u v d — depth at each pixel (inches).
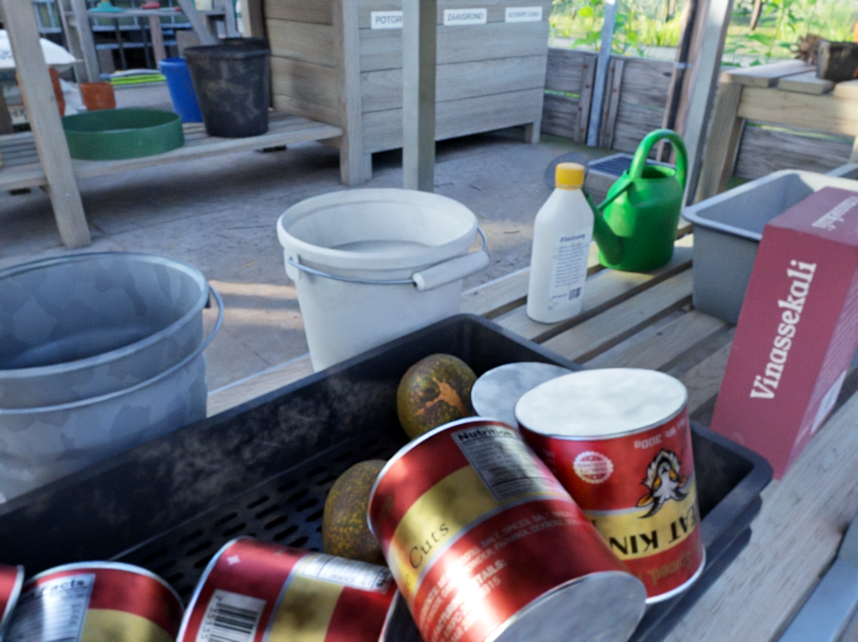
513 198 88.26
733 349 23.95
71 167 67.17
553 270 33.63
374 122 91.85
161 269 22.80
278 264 67.38
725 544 16.59
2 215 79.37
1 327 21.54
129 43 180.52
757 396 23.91
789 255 21.50
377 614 12.19
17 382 16.33
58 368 16.28
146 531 18.32
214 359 50.76
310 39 92.73
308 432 21.28
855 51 45.32
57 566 16.88
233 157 105.44
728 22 47.63
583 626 10.57
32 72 61.95
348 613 12.22
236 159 104.35
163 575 17.38
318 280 24.48
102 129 83.40
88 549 17.32
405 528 11.52
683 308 59.34
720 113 51.52
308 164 102.30
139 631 12.43
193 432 18.52
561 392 15.05
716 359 32.18
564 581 9.72
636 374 15.19
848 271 20.43
